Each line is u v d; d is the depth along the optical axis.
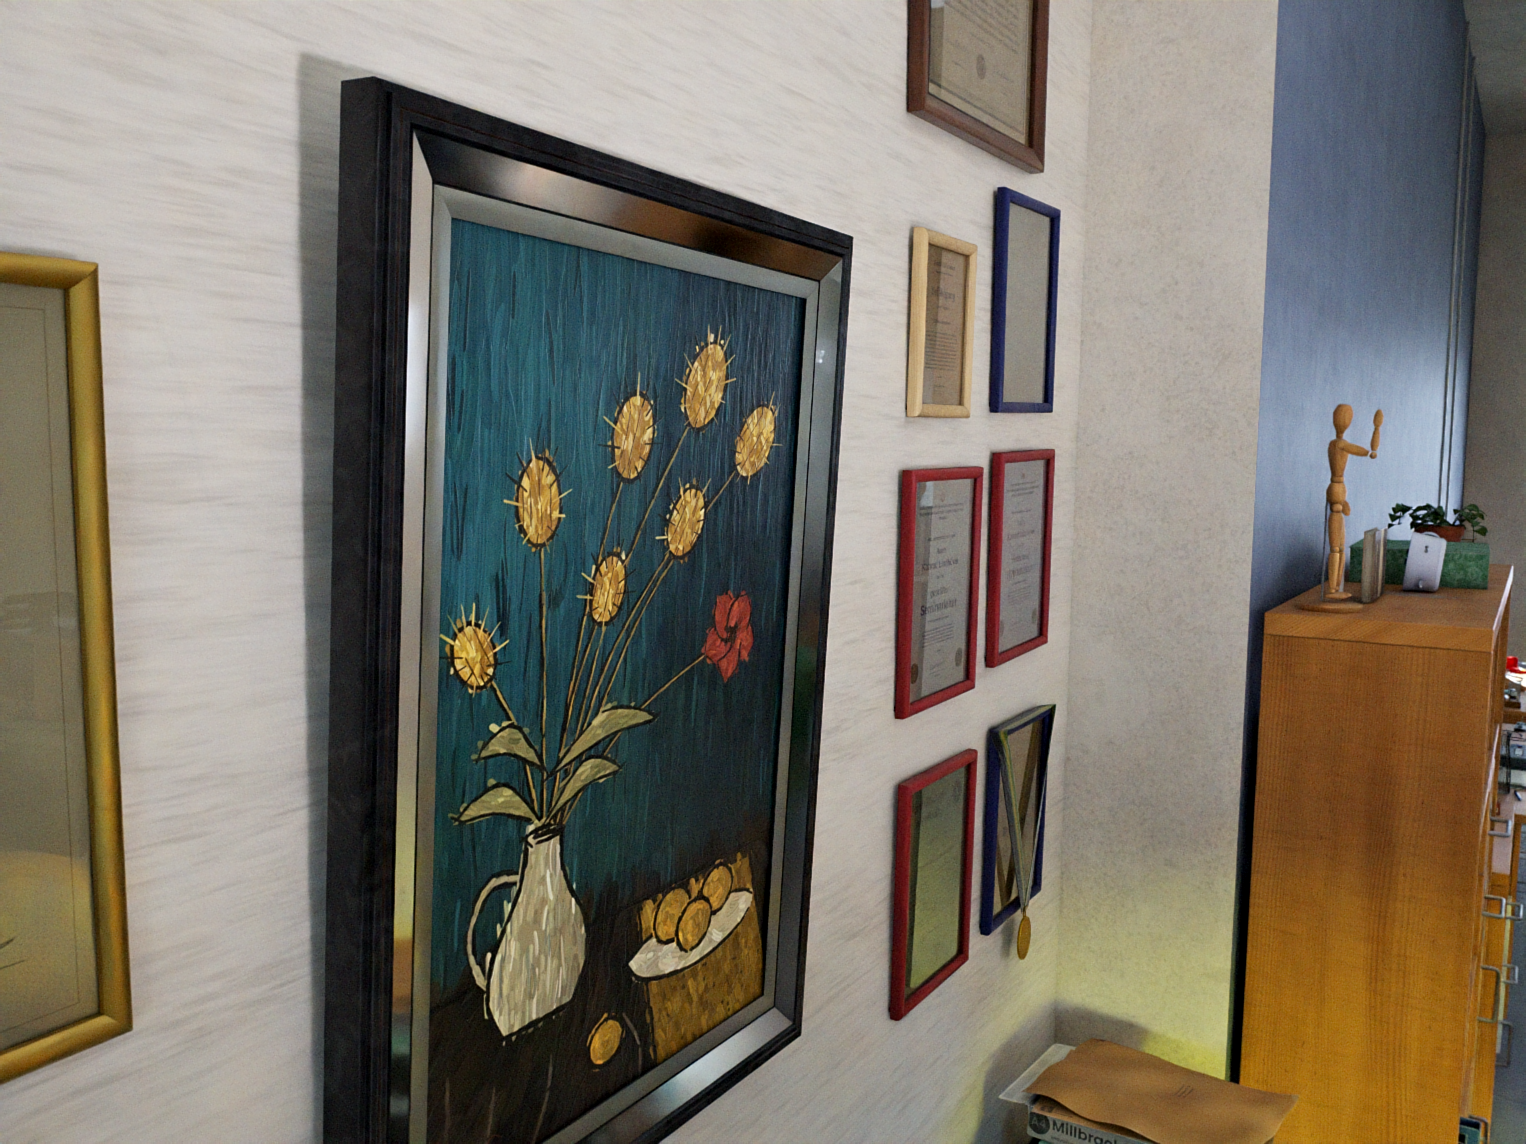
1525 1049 3.938
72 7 0.675
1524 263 7.258
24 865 0.673
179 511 0.748
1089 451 2.158
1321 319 2.493
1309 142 2.258
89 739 0.693
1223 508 2.046
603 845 1.051
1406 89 3.571
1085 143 2.114
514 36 0.960
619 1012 1.098
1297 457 2.346
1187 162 2.038
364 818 0.808
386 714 0.810
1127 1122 1.762
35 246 0.667
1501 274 7.324
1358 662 1.972
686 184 1.022
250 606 0.793
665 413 1.057
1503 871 3.222
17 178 0.657
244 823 0.799
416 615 0.833
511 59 0.959
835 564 1.451
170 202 0.730
